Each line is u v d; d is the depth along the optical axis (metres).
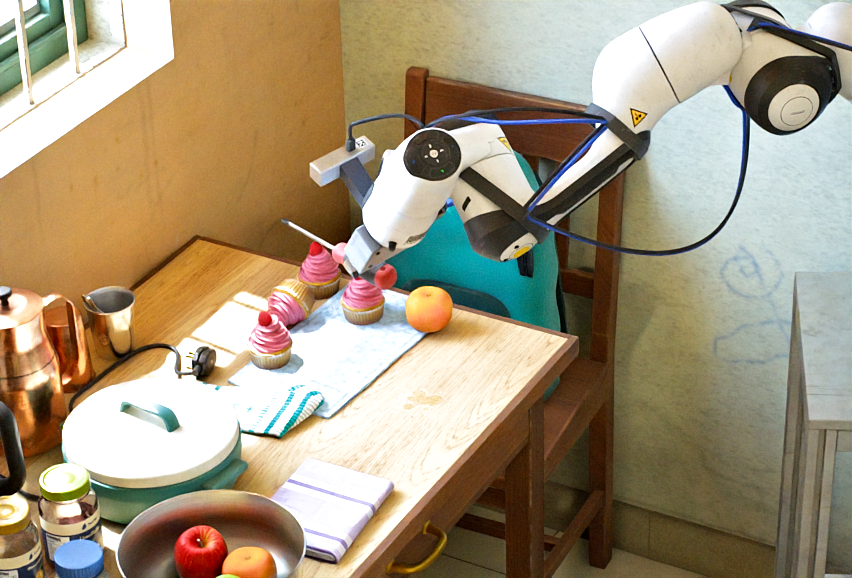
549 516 4.103
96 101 3.278
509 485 3.339
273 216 3.775
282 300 3.276
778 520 3.596
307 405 3.098
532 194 2.805
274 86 3.678
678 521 3.959
